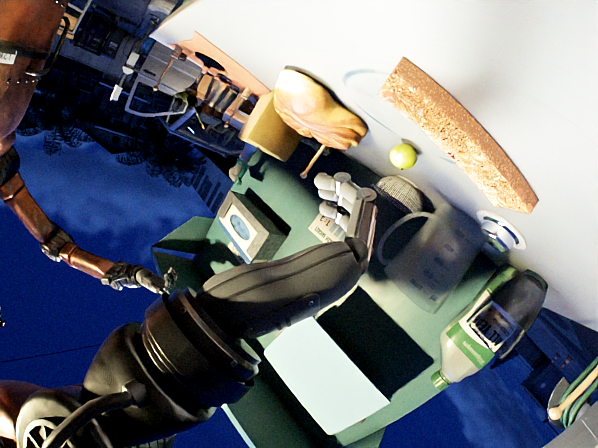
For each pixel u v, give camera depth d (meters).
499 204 0.132
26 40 0.117
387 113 0.177
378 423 0.421
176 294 0.089
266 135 0.350
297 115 0.235
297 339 0.395
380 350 0.454
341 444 0.463
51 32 0.158
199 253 0.910
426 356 0.391
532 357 8.342
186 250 0.878
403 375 0.413
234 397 0.077
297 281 0.094
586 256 0.077
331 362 0.350
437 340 0.383
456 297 0.373
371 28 0.085
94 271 0.503
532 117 0.058
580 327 1.567
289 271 0.095
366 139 0.301
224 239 0.813
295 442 0.467
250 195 0.750
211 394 0.069
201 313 0.082
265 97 0.381
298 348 0.392
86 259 0.501
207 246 0.877
